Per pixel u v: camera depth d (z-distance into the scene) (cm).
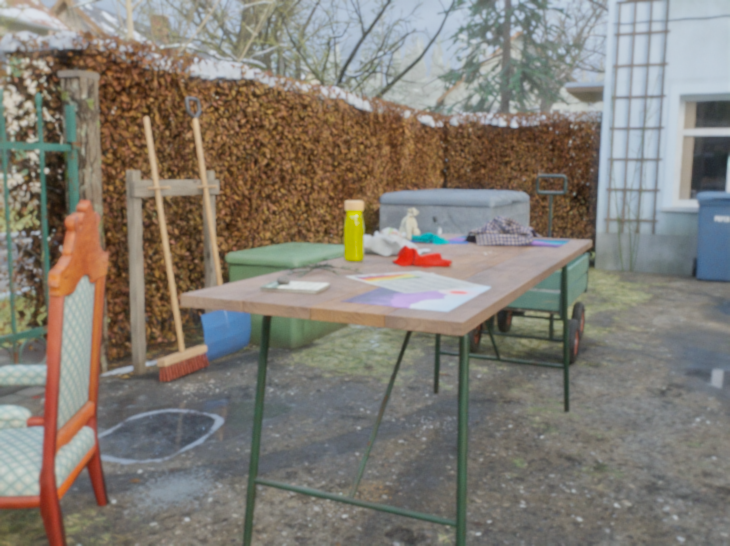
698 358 417.1
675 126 755.7
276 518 219.8
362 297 169.6
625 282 707.7
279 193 534.9
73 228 187.7
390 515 222.4
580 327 448.3
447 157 867.6
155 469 254.7
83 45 366.3
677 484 246.9
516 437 289.3
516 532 212.7
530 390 352.1
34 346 428.3
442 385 358.9
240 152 507.2
